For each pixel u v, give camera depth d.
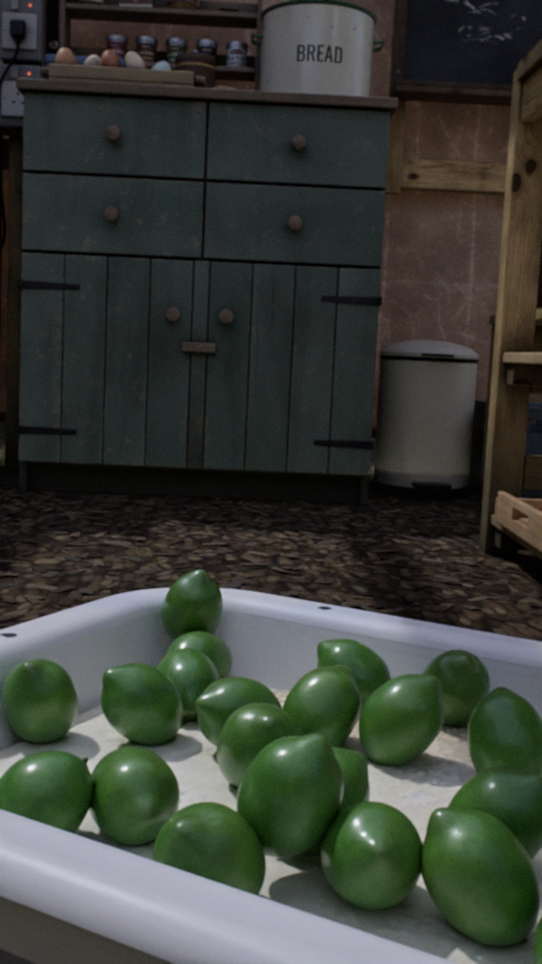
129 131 2.189
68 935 0.440
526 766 0.568
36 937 0.453
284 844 0.449
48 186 2.200
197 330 2.245
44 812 0.480
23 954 0.463
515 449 1.773
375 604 1.403
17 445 2.648
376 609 1.375
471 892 0.419
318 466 2.290
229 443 2.280
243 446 2.281
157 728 0.622
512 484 1.780
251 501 2.312
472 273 2.748
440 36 2.585
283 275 2.235
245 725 0.548
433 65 2.593
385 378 2.520
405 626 0.749
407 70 2.594
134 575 1.512
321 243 2.228
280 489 2.347
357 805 0.454
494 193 2.696
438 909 0.457
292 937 0.342
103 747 0.631
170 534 1.857
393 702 0.597
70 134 2.187
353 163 2.208
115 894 0.367
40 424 2.265
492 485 1.780
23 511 2.034
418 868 0.439
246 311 2.243
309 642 0.774
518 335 1.748
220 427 2.275
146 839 0.496
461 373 2.464
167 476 2.338
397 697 0.598
